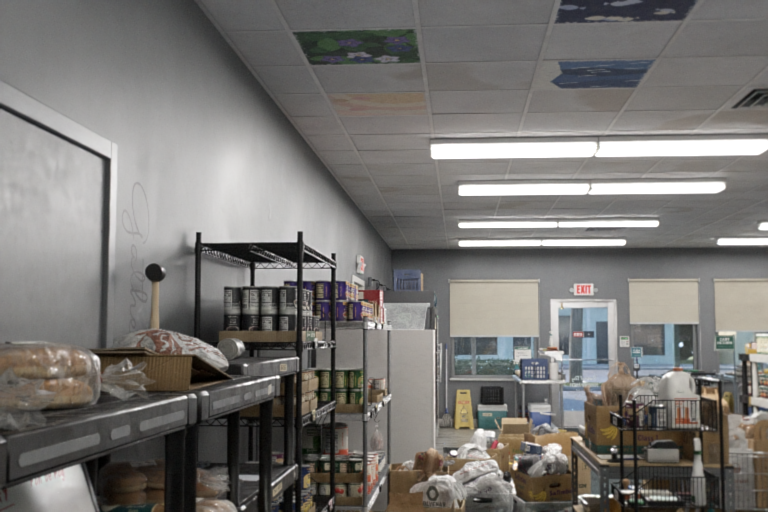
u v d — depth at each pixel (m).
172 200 3.878
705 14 4.414
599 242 14.356
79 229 2.910
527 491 7.033
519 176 8.918
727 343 13.599
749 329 15.814
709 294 15.928
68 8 2.853
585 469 7.612
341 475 5.302
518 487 7.217
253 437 5.369
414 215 11.816
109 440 1.470
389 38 4.763
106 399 1.796
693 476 4.098
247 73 5.272
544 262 16.180
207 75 4.431
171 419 1.783
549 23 4.528
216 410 2.116
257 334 4.117
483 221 12.096
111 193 3.135
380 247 14.103
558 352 12.989
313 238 7.624
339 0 4.218
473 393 16.092
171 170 3.867
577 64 5.217
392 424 7.338
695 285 15.944
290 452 3.872
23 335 2.533
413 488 6.221
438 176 8.882
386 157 7.937
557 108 6.232
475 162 8.187
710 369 15.827
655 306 15.961
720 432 4.089
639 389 4.944
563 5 4.286
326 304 5.393
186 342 2.671
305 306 4.418
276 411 4.102
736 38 4.759
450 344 16.189
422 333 7.377
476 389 16.094
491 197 10.250
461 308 16.208
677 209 11.211
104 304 3.096
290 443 3.874
